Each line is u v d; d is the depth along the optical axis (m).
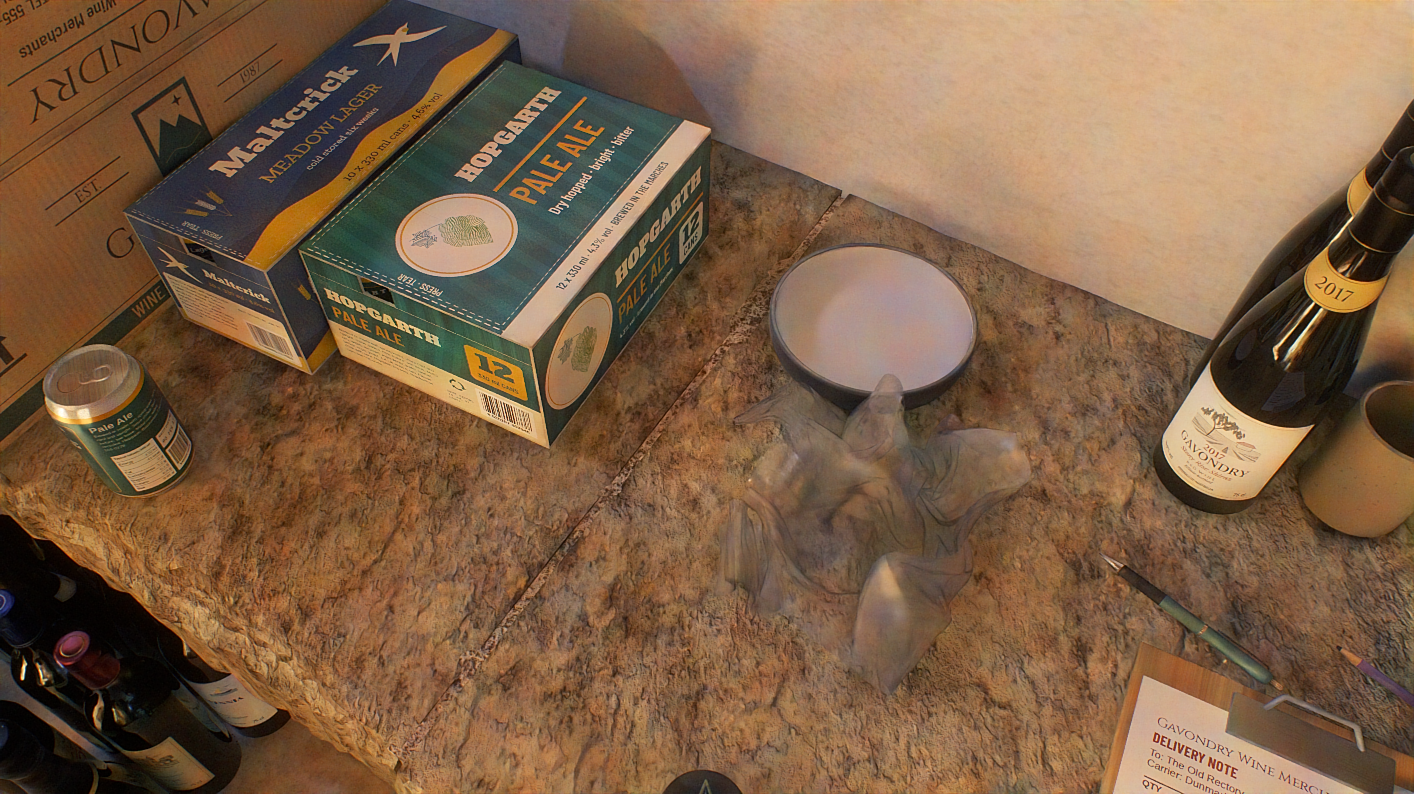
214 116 0.843
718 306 0.893
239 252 0.749
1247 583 0.732
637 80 1.030
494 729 0.659
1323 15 0.662
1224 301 0.846
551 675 0.684
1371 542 0.758
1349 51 0.669
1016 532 0.755
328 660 0.685
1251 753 0.649
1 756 0.777
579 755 0.648
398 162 0.815
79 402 0.676
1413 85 0.662
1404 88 0.666
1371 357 0.810
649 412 0.819
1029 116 0.825
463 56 0.906
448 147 0.828
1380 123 0.689
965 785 0.640
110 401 0.680
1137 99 0.766
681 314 0.886
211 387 0.830
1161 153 0.786
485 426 0.807
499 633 0.702
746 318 0.887
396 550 0.736
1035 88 0.806
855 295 0.892
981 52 0.810
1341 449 0.727
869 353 0.851
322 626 0.699
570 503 0.766
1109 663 0.693
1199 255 0.828
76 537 0.765
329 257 0.747
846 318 0.875
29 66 0.665
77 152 0.744
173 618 0.736
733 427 0.811
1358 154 0.710
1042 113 0.817
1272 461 0.708
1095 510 0.770
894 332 0.866
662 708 0.669
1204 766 0.644
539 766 0.644
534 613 0.710
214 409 0.814
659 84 1.018
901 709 0.670
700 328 0.877
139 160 0.794
